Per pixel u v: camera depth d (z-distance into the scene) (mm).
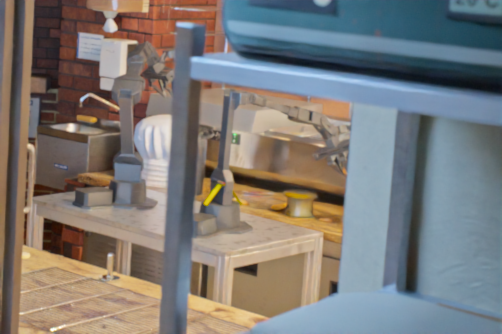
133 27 5395
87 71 5586
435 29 1357
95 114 5572
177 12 5420
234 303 4604
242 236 4085
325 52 1467
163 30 5373
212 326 3108
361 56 1430
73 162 5312
